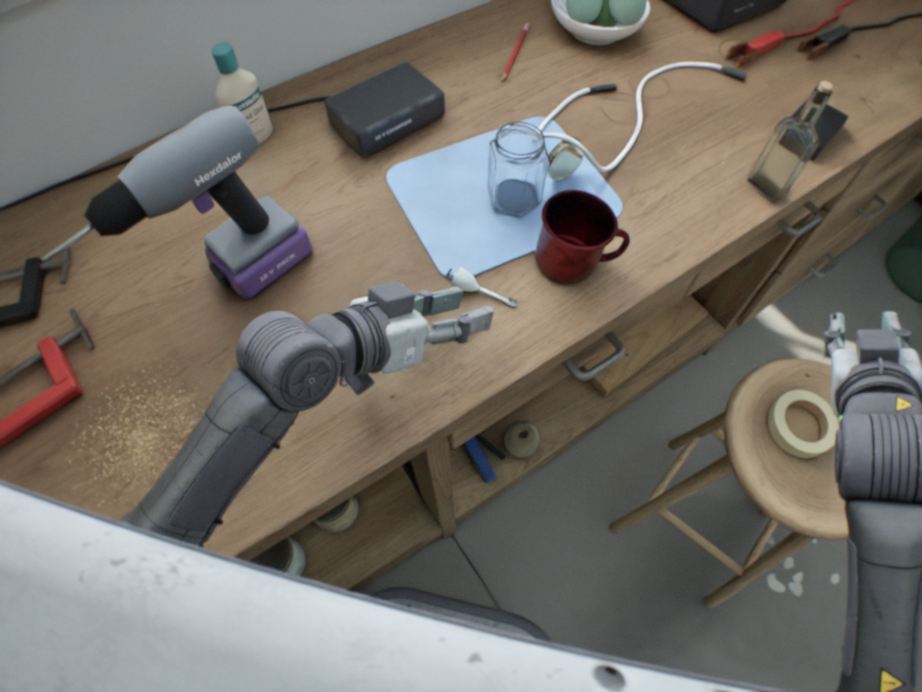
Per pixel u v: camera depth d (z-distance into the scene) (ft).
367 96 2.641
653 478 4.930
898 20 3.335
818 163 2.688
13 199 2.577
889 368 1.491
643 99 2.888
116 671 0.293
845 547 4.621
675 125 2.796
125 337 2.207
